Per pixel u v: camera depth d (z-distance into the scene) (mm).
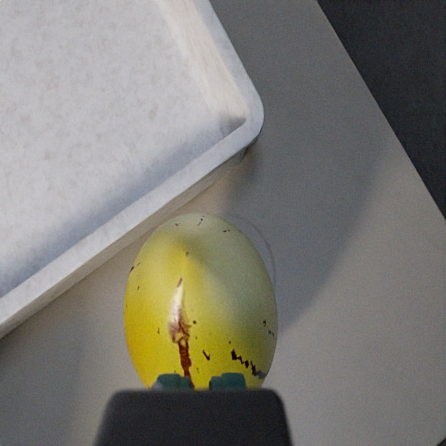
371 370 277
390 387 275
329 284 289
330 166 306
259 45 326
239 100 272
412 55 461
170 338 190
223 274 190
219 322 189
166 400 83
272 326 219
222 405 82
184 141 305
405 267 291
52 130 306
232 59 272
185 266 183
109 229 249
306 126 312
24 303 240
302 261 292
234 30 329
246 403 83
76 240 290
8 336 281
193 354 191
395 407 273
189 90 313
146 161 302
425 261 292
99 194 297
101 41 321
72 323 283
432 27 423
